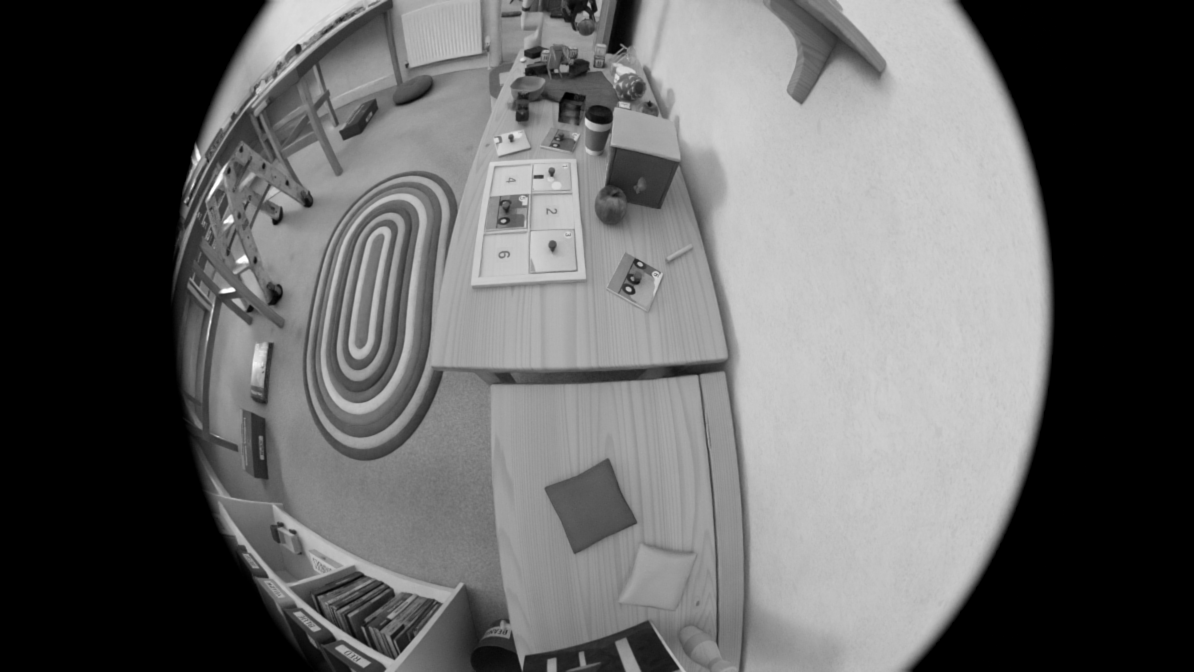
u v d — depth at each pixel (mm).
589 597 314
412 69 1482
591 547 353
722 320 563
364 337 809
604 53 821
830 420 275
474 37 1412
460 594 517
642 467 419
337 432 640
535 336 436
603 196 502
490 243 481
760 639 258
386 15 899
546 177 557
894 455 166
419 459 715
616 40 1570
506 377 693
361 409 709
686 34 596
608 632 287
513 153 588
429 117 1366
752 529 393
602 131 560
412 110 1388
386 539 554
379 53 1197
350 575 342
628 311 483
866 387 225
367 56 1150
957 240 101
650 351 462
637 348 460
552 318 453
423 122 1339
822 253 300
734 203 503
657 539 373
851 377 249
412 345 855
